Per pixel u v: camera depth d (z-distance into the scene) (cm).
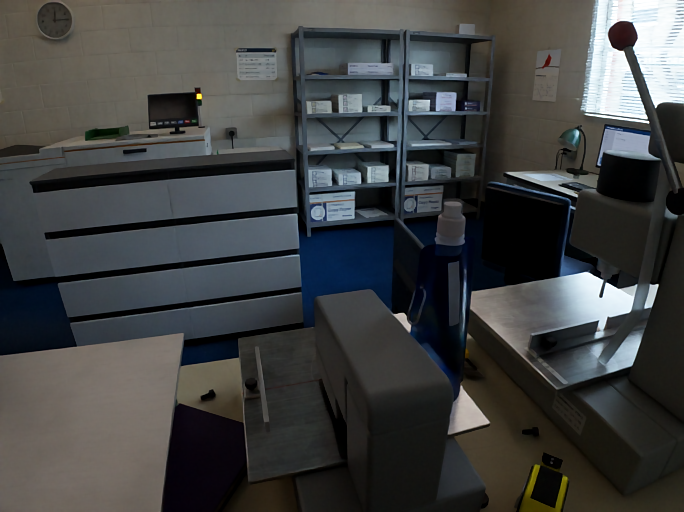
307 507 39.7
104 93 332.0
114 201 181.5
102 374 52.4
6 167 253.1
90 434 42.6
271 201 202.9
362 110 377.8
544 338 60.1
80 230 184.1
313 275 305.2
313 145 370.5
